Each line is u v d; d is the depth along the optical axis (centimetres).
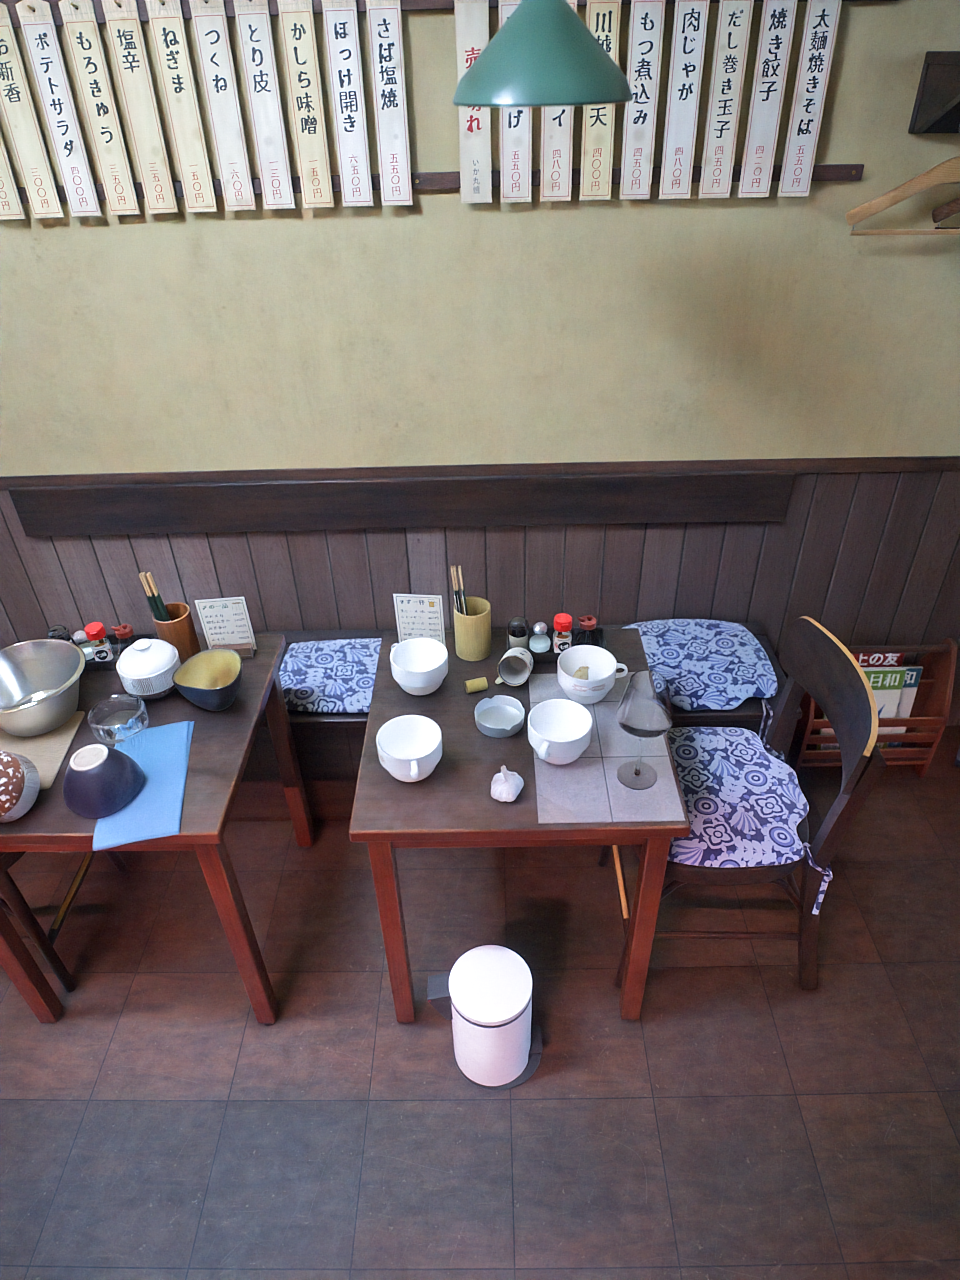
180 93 158.3
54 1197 157.7
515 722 163.0
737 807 172.5
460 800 147.2
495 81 112.4
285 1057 179.7
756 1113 167.7
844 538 220.1
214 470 208.5
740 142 165.3
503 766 143.5
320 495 210.6
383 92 158.2
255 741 213.2
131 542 221.4
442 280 181.5
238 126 161.5
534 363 192.4
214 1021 186.8
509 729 159.0
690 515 213.8
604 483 208.5
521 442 204.2
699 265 179.5
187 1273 147.3
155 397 197.3
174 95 158.5
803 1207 153.6
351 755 216.1
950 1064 174.5
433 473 208.4
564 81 110.6
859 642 240.9
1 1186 159.3
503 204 172.4
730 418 200.3
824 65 155.3
